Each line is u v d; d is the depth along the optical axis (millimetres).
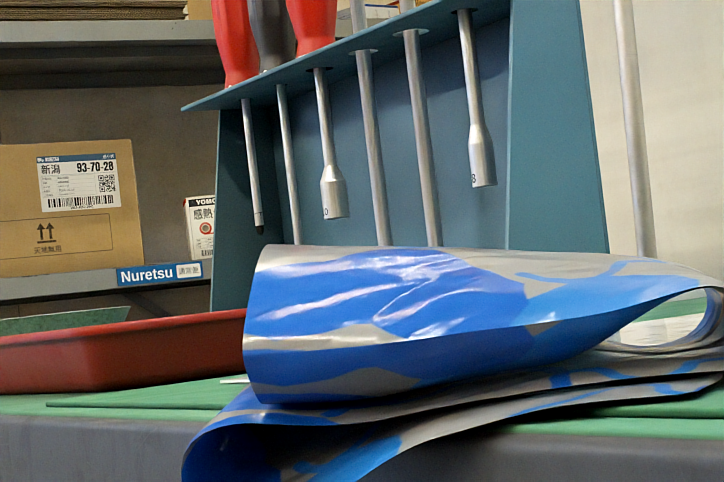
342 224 1036
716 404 270
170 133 3200
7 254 2626
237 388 524
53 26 2551
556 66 787
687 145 1281
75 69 3044
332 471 323
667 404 281
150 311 3123
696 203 1278
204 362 674
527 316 306
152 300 3148
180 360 667
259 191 1057
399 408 322
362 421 316
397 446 309
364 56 910
